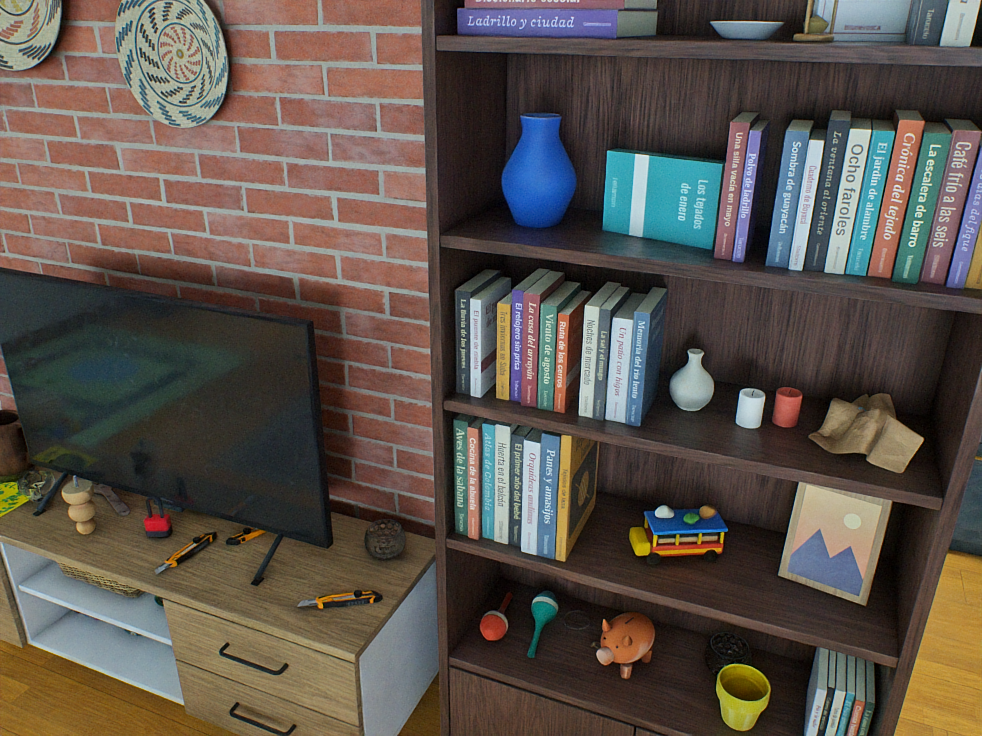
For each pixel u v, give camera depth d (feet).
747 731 5.248
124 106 6.433
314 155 5.915
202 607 5.864
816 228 3.887
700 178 4.219
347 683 5.540
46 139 6.910
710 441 4.520
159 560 6.298
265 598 5.904
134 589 6.738
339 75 5.590
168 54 6.043
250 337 5.599
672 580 5.024
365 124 5.655
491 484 5.221
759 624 4.698
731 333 5.115
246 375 5.752
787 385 5.101
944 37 3.395
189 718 6.915
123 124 6.511
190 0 5.706
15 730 6.783
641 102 4.797
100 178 6.830
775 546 5.354
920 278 3.815
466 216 4.845
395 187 5.752
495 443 5.074
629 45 3.776
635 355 4.509
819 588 4.937
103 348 6.242
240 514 6.351
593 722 5.496
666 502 5.769
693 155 4.796
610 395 4.679
